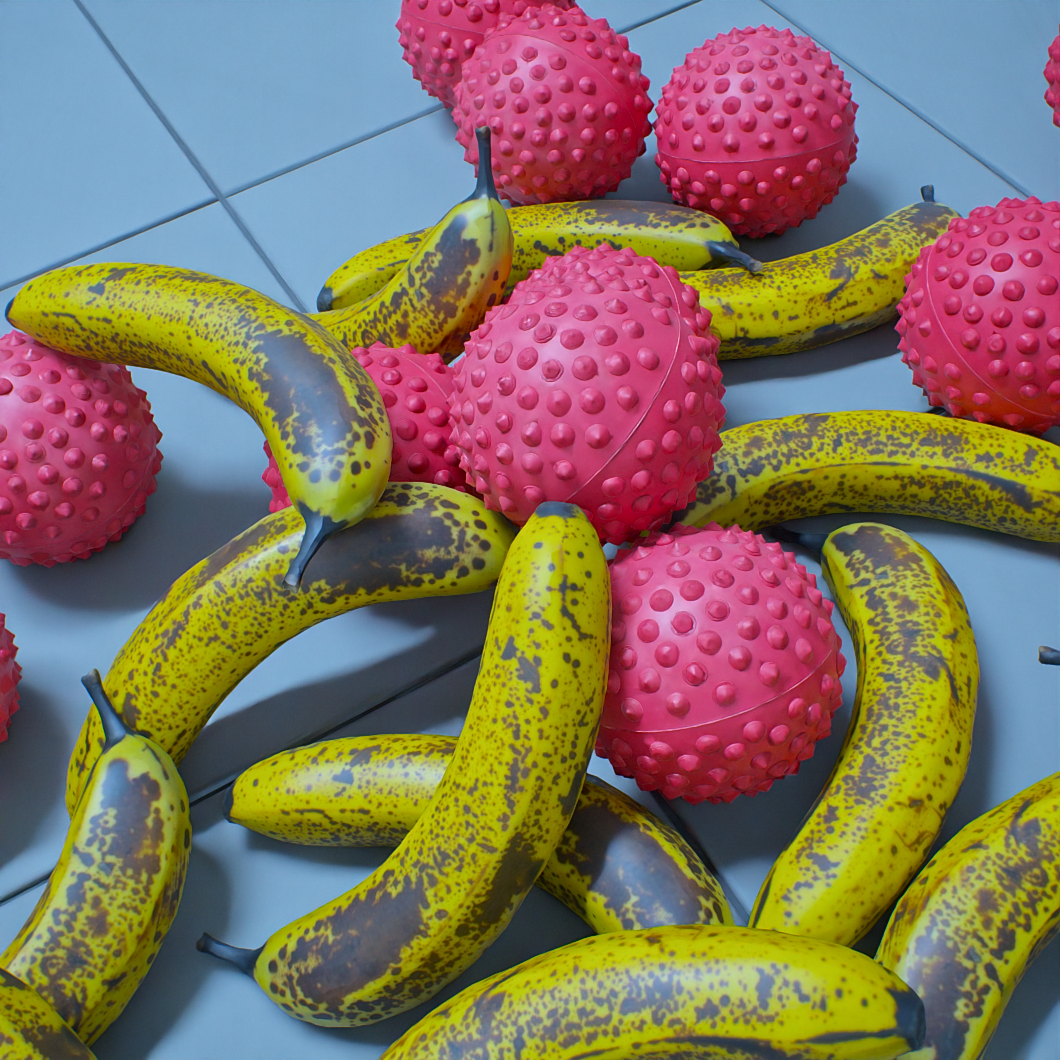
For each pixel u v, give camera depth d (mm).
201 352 482
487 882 411
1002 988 407
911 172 675
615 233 614
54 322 507
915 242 595
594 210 622
